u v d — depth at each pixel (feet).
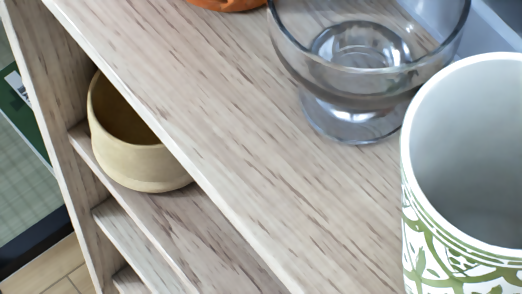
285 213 1.902
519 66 1.568
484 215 1.854
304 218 1.898
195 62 2.022
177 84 2.004
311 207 1.906
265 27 2.050
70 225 4.052
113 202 3.301
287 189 1.920
